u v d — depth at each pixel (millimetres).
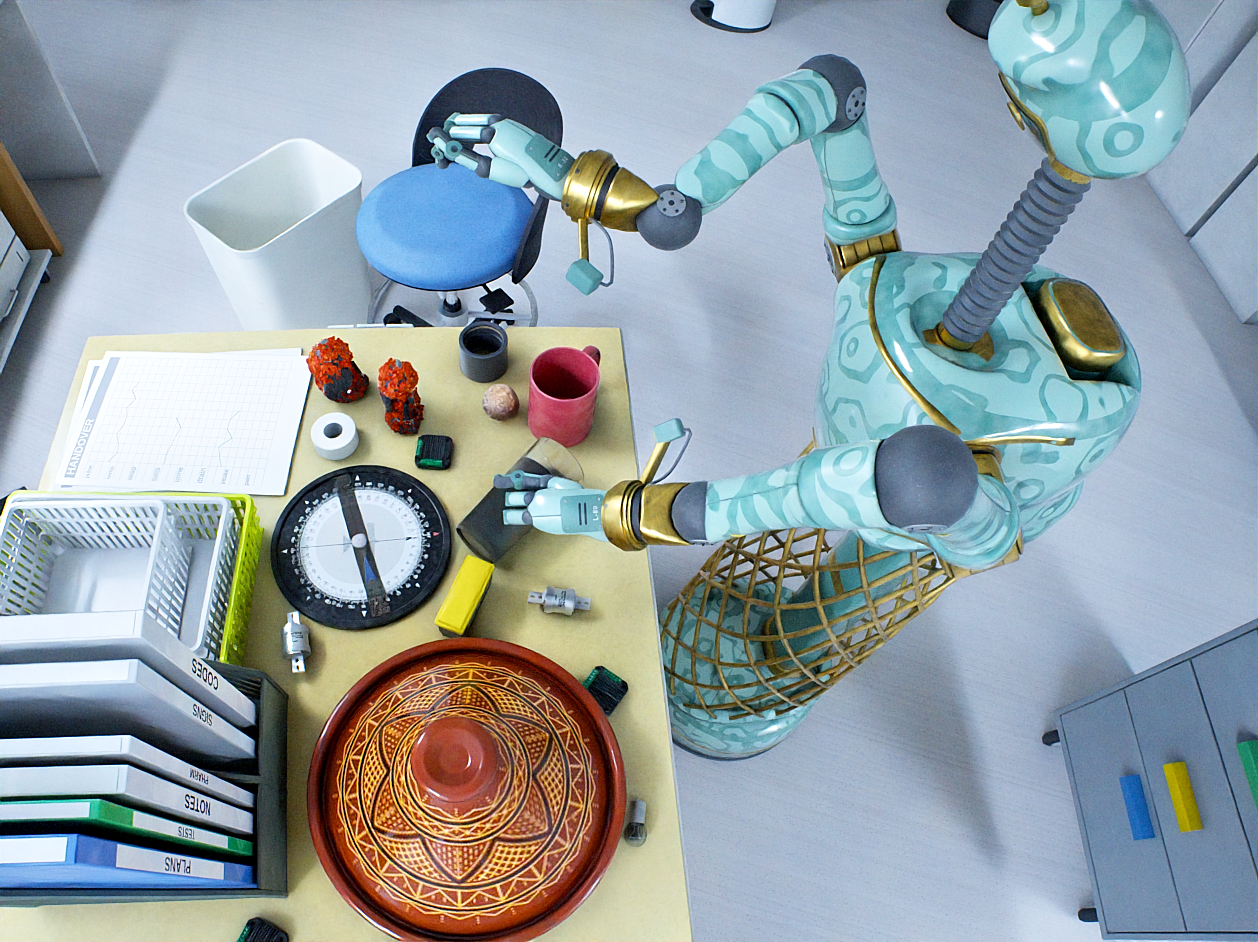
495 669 718
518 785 598
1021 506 766
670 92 2934
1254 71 2539
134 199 2329
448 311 1833
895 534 893
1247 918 1083
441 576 828
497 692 676
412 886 600
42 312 2054
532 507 707
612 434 955
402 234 1522
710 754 1610
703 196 613
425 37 2977
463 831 574
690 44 3161
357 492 869
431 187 1605
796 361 2265
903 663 1814
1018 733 1750
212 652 714
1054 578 1987
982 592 1939
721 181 614
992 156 3018
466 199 1595
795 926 1485
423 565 834
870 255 825
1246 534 2153
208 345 956
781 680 1572
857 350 737
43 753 400
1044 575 1988
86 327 2043
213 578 711
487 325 959
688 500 641
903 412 695
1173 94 408
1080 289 728
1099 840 1453
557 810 633
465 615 765
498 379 978
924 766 1688
